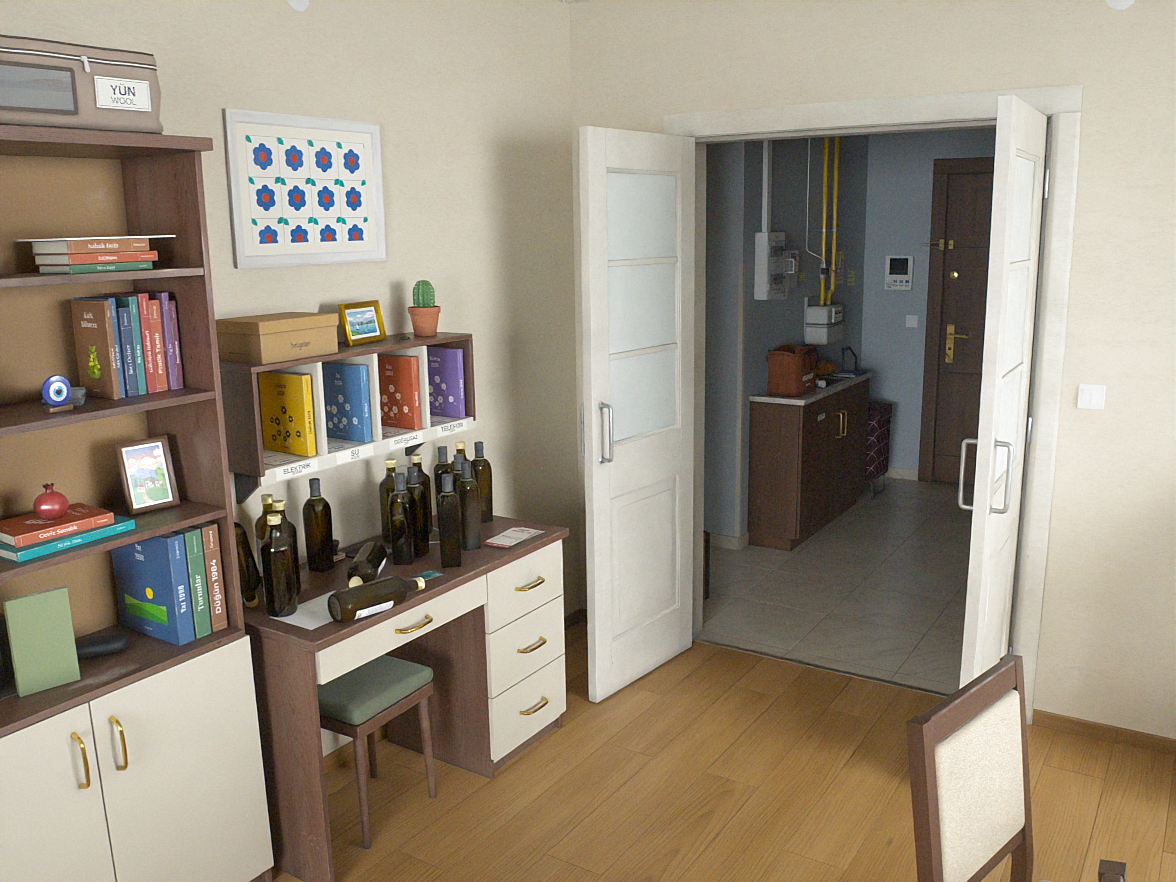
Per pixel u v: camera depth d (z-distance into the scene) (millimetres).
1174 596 3216
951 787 1719
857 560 5351
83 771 2197
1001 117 2632
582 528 4496
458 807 3110
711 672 4037
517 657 3296
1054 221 3196
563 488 4365
